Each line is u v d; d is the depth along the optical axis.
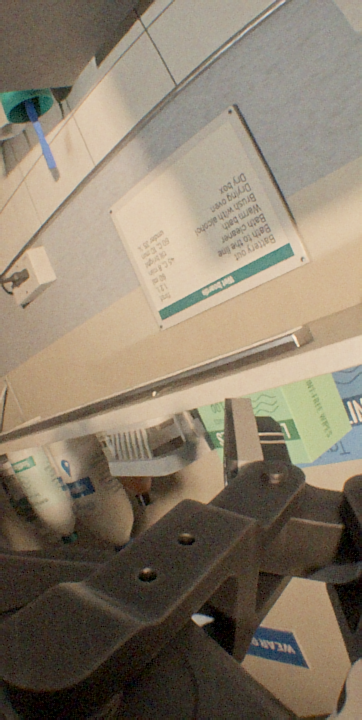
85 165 0.729
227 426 0.116
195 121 0.571
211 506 0.076
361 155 0.448
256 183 0.538
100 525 0.797
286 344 0.377
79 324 0.903
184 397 0.438
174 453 0.553
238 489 0.089
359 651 0.071
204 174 0.583
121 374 0.862
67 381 1.009
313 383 0.406
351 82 0.422
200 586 0.060
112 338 0.844
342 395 0.448
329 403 0.412
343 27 0.401
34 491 0.970
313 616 0.730
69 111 0.712
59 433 0.643
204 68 0.522
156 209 0.660
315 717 0.836
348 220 0.486
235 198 0.565
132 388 0.544
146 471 0.583
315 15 0.413
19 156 0.852
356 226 0.482
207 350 0.696
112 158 0.695
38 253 0.894
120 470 0.639
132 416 0.506
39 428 0.755
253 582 0.077
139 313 0.771
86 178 0.735
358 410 0.441
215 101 0.540
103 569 0.061
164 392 0.489
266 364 0.363
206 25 0.494
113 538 0.814
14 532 1.753
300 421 0.390
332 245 0.509
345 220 0.488
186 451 0.558
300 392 0.396
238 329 0.643
